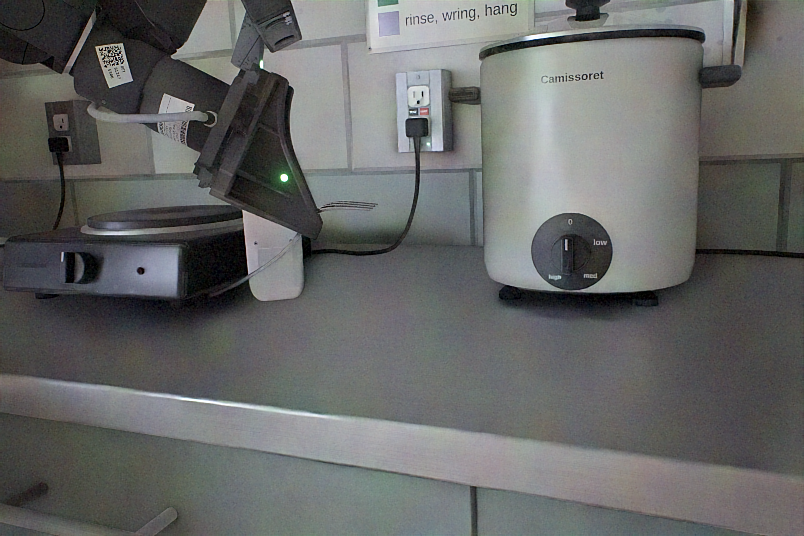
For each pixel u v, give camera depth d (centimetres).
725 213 87.7
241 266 73.5
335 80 105.4
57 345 56.5
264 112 49.2
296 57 107.3
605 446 33.7
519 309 61.4
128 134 123.2
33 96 130.3
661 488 32.5
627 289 60.3
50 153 131.4
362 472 41.7
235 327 59.5
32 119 131.5
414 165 102.9
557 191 59.8
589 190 58.8
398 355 49.6
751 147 85.2
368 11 100.6
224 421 42.4
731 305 59.6
